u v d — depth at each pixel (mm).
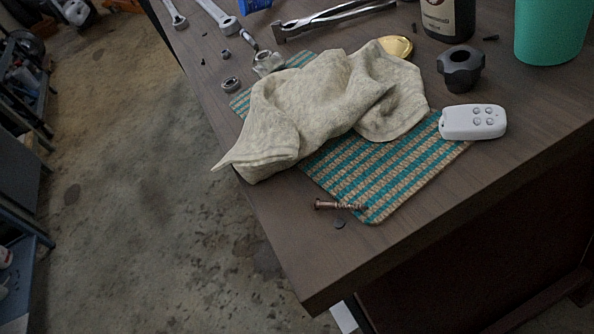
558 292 889
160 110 2429
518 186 371
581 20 368
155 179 1987
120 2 3902
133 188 2001
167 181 1942
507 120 383
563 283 898
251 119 472
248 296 1365
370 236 351
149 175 2026
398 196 364
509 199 545
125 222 1849
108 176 2151
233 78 604
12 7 4303
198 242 1608
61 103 3036
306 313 1252
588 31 423
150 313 1460
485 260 649
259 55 560
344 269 339
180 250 1614
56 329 1566
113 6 4292
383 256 344
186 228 1685
